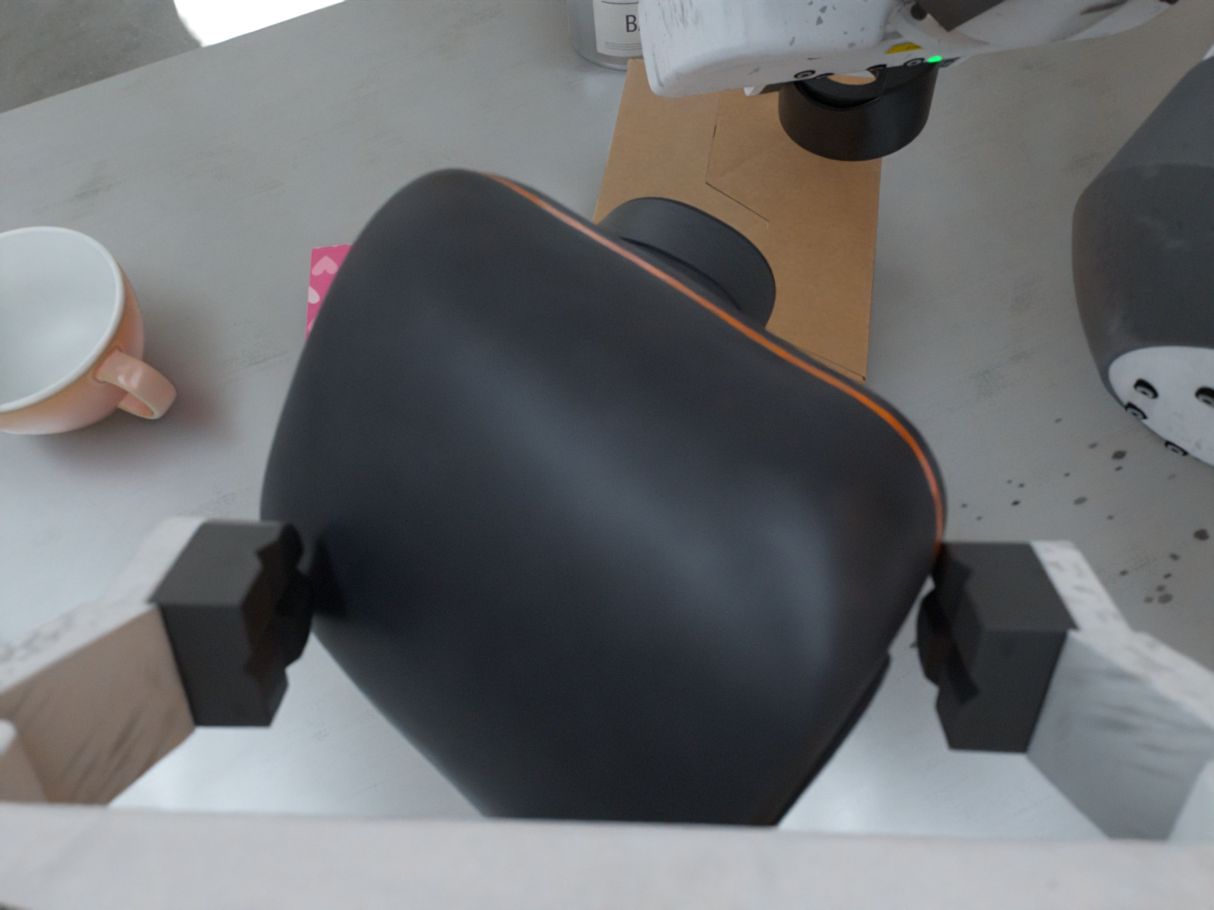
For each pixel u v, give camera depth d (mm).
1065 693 95
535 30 630
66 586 474
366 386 105
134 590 97
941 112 579
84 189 591
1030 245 532
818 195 451
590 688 93
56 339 528
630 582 90
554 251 106
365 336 105
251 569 101
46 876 59
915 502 96
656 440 92
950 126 573
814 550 87
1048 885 60
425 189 112
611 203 456
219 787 427
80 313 528
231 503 489
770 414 94
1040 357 500
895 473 95
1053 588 99
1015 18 263
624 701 91
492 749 103
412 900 58
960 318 513
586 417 94
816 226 443
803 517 88
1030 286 520
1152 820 90
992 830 401
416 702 108
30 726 87
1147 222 180
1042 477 470
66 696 89
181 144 603
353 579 109
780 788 88
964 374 498
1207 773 77
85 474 501
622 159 468
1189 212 172
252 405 514
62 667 88
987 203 546
